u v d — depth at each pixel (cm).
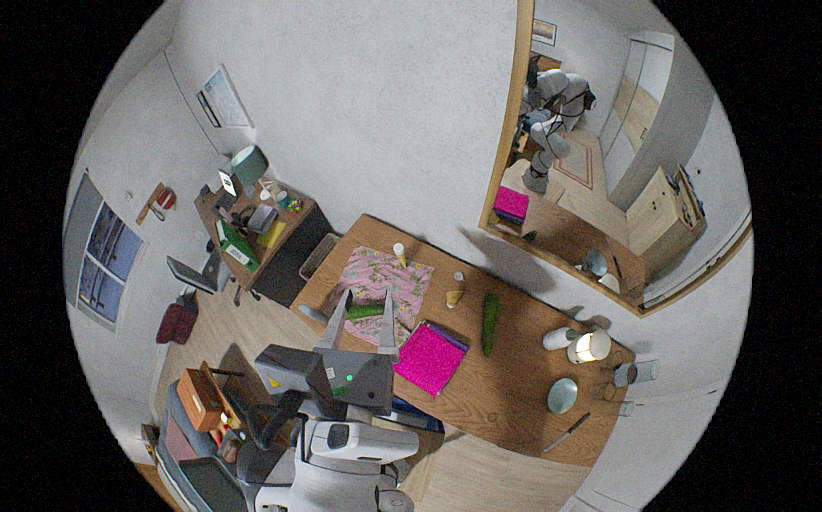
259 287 105.4
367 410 18.2
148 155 78.3
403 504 27.8
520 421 48.0
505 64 22.5
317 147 71.6
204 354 144.2
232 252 82.3
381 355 21.9
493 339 62.7
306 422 14.9
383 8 21.2
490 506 71.6
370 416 18.3
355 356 21.8
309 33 29.8
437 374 57.0
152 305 120.4
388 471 45.4
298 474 10.6
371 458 12.1
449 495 83.7
